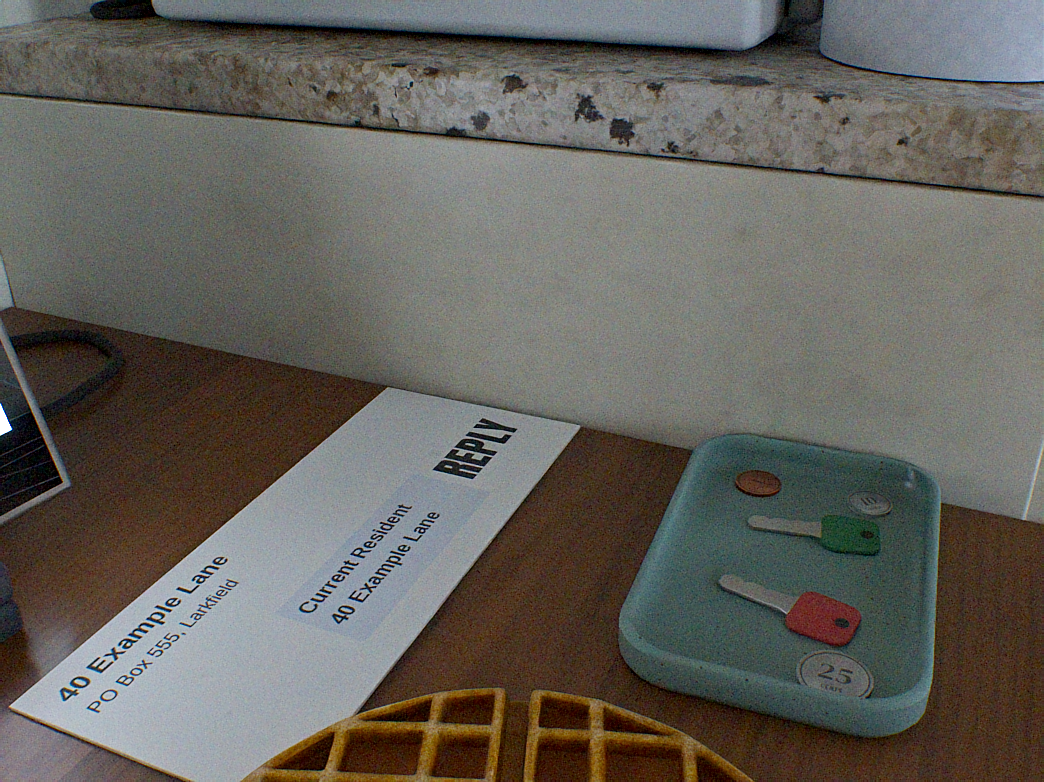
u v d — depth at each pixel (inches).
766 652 13.50
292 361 21.91
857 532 15.68
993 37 15.45
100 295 23.61
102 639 14.08
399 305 20.03
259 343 22.10
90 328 23.60
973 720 12.57
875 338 16.26
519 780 11.37
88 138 21.64
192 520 16.69
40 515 16.88
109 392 20.75
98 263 23.18
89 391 20.33
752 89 15.58
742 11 17.06
